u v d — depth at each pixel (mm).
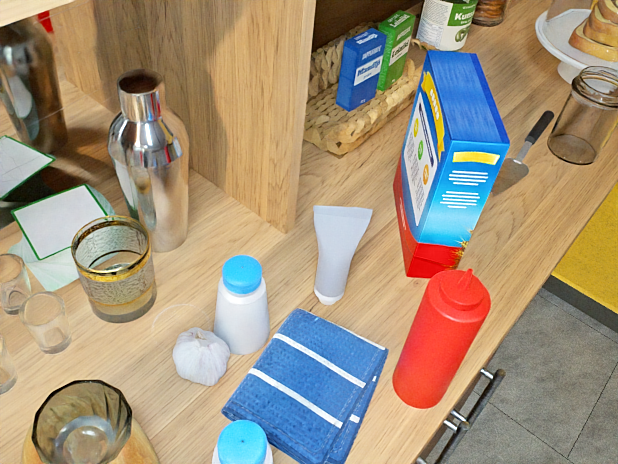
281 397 568
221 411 559
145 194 612
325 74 949
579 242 1707
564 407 1590
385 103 827
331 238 586
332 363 599
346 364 599
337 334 621
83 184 703
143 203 624
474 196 599
